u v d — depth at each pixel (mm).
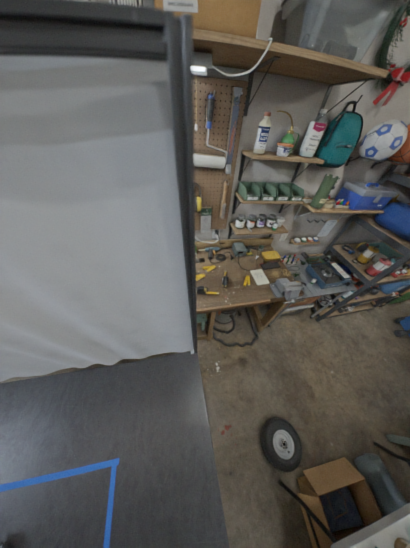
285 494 961
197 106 651
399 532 492
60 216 192
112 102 126
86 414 629
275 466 997
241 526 865
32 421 596
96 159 156
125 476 516
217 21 374
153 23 84
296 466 984
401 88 707
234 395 1363
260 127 699
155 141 153
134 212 210
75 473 510
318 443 1143
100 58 106
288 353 1632
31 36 78
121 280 317
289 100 705
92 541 415
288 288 944
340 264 1941
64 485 488
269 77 634
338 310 1892
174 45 93
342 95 710
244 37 397
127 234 235
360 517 840
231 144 770
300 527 863
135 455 556
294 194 1041
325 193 935
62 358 600
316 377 1475
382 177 1110
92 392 686
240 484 991
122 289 340
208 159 784
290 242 1512
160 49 93
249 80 632
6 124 121
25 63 100
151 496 488
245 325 1842
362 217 1308
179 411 660
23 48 81
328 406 1312
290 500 942
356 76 527
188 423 633
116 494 485
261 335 1764
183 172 159
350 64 462
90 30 83
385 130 713
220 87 613
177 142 137
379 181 1134
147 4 449
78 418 618
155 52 94
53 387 685
